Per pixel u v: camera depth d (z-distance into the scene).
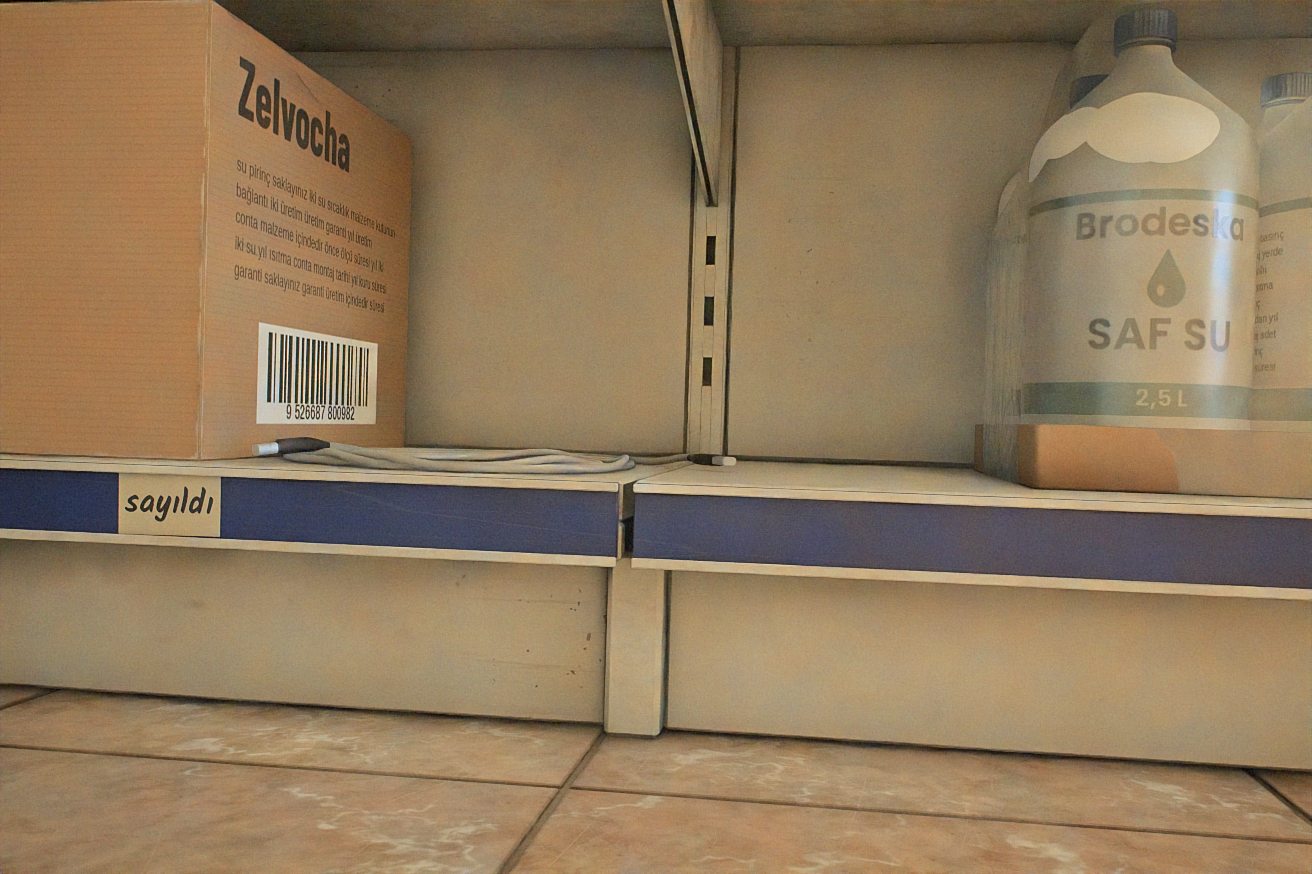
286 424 0.756
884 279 0.938
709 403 0.955
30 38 0.664
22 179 0.666
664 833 0.481
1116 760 0.608
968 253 0.929
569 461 0.658
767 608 0.625
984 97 0.926
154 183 0.655
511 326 0.981
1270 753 0.591
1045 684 0.606
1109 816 0.519
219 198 0.665
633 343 0.967
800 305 0.948
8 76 0.666
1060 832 0.496
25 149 0.665
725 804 0.519
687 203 0.960
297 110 0.758
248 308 0.702
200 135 0.651
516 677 0.644
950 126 0.930
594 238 0.971
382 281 0.910
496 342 0.983
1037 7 0.840
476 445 0.986
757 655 0.626
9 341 0.668
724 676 0.629
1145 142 0.617
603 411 0.971
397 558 0.653
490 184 0.982
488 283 0.983
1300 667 0.589
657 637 0.619
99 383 0.661
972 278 0.929
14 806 0.490
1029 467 0.633
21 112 0.666
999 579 0.556
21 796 0.503
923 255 0.934
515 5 0.868
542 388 0.978
